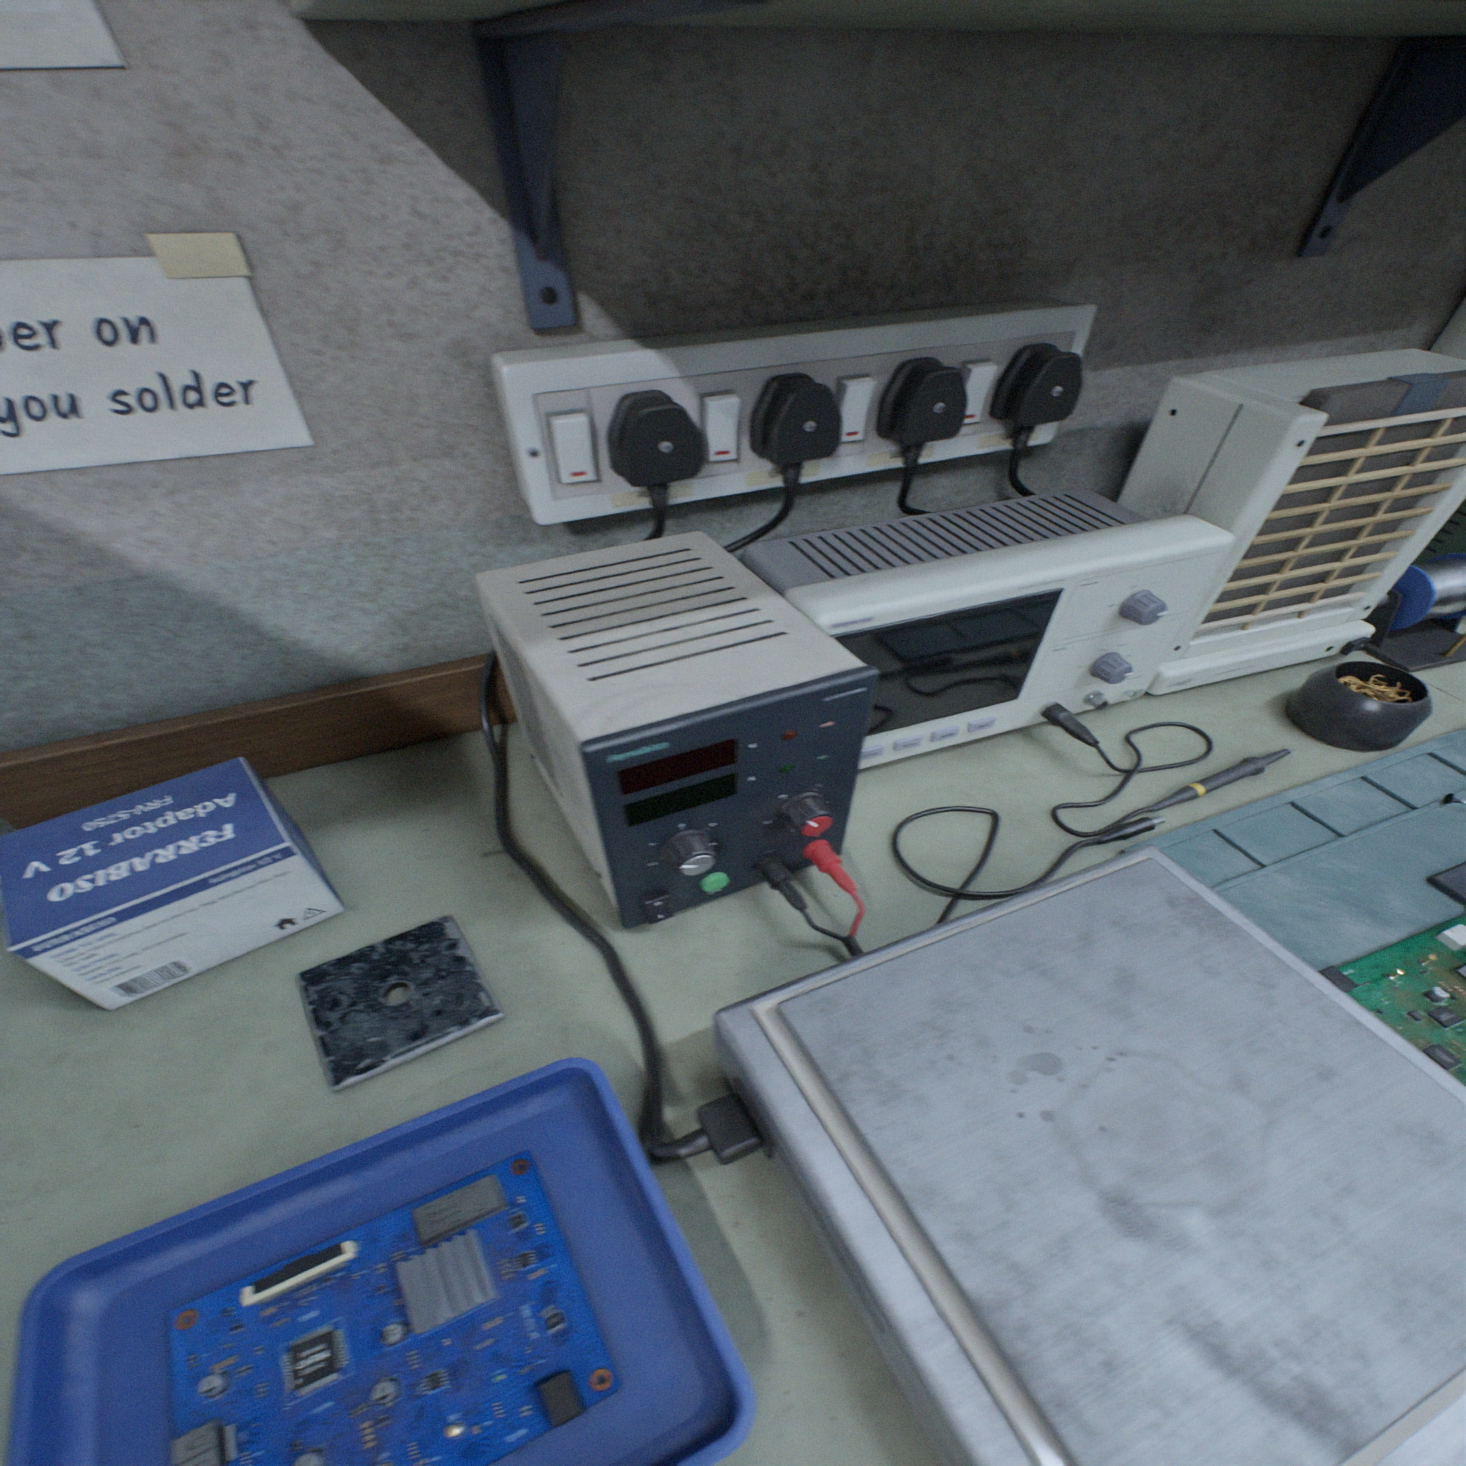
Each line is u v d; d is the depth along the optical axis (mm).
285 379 347
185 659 428
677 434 373
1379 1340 208
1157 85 395
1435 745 499
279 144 292
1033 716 502
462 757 503
